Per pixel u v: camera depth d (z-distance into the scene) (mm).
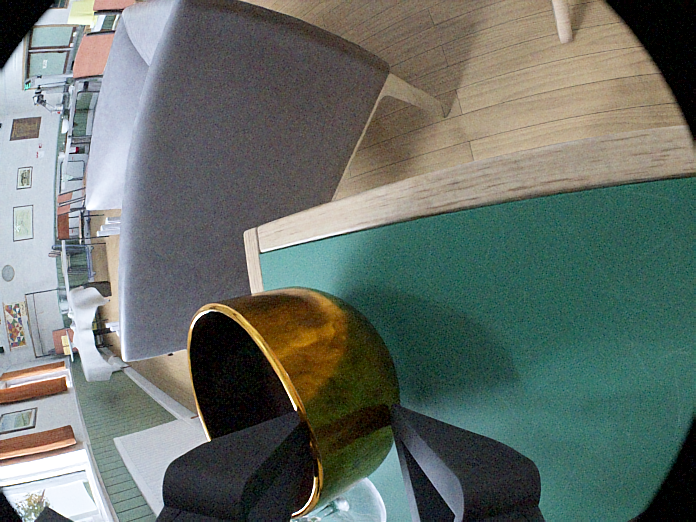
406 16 823
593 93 527
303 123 550
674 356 76
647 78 406
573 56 532
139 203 454
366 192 175
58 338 4512
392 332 174
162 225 504
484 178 130
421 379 164
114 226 1383
